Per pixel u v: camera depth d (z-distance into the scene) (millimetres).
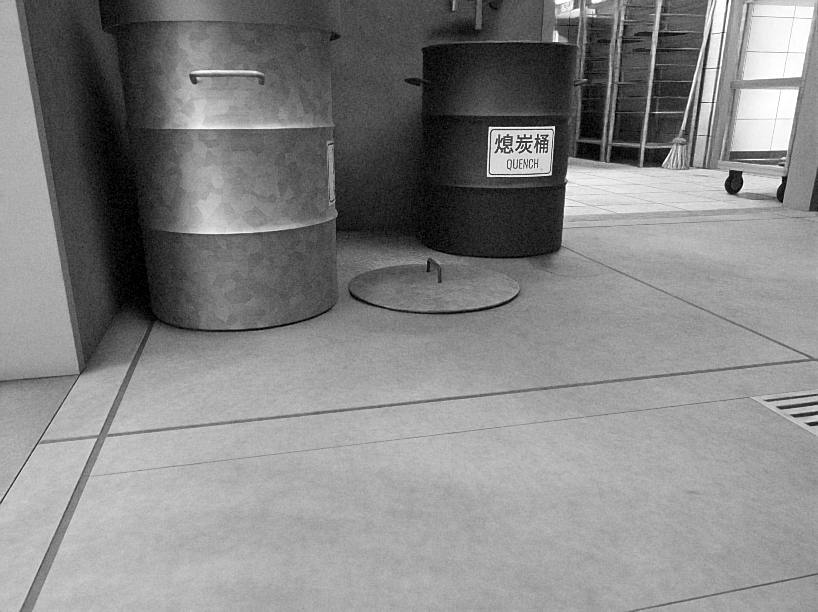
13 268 852
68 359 905
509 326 1119
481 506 615
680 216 2245
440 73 1550
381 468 680
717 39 3806
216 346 1024
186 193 1015
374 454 707
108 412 803
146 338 1062
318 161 1097
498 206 1574
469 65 1493
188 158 997
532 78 1488
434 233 1685
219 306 1070
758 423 778
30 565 535
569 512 606
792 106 4058
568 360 970
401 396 849
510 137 1521
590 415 797
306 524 589
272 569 531
